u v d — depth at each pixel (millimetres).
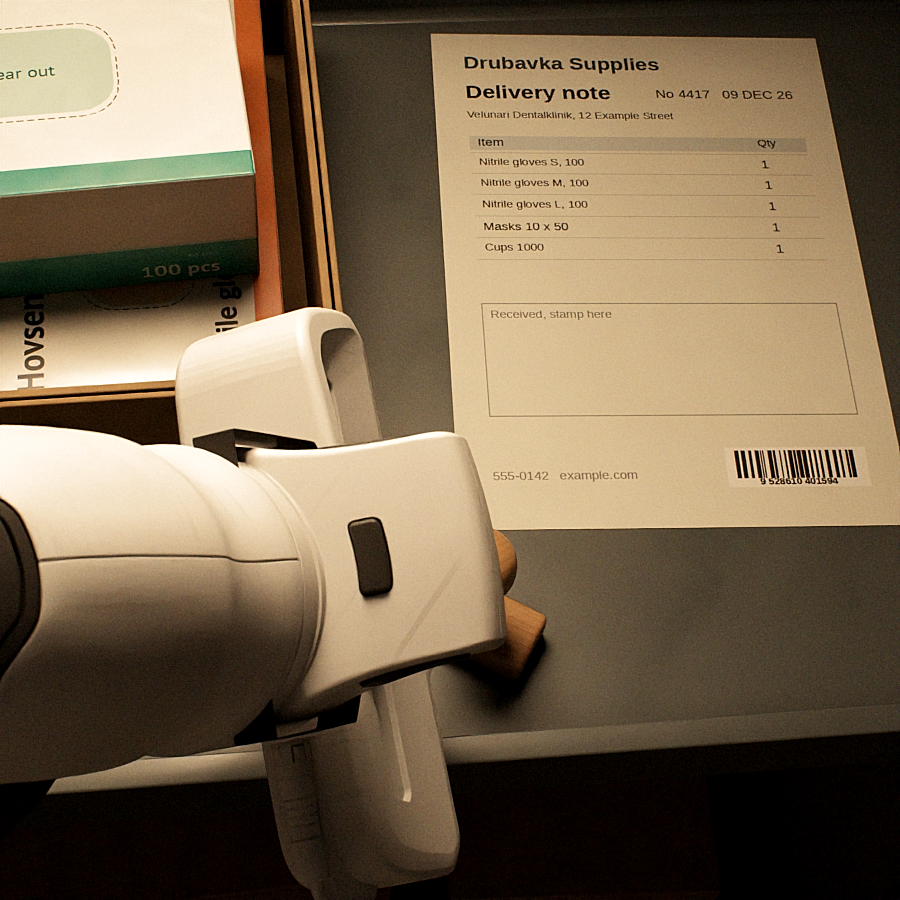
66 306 738
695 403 821
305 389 561
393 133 890
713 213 878
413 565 485
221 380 572
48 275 728
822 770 1594
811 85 925
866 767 1598
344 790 547
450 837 596
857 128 913
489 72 914
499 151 888
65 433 421
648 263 860
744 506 795
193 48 725
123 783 685
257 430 566
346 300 836
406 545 486
